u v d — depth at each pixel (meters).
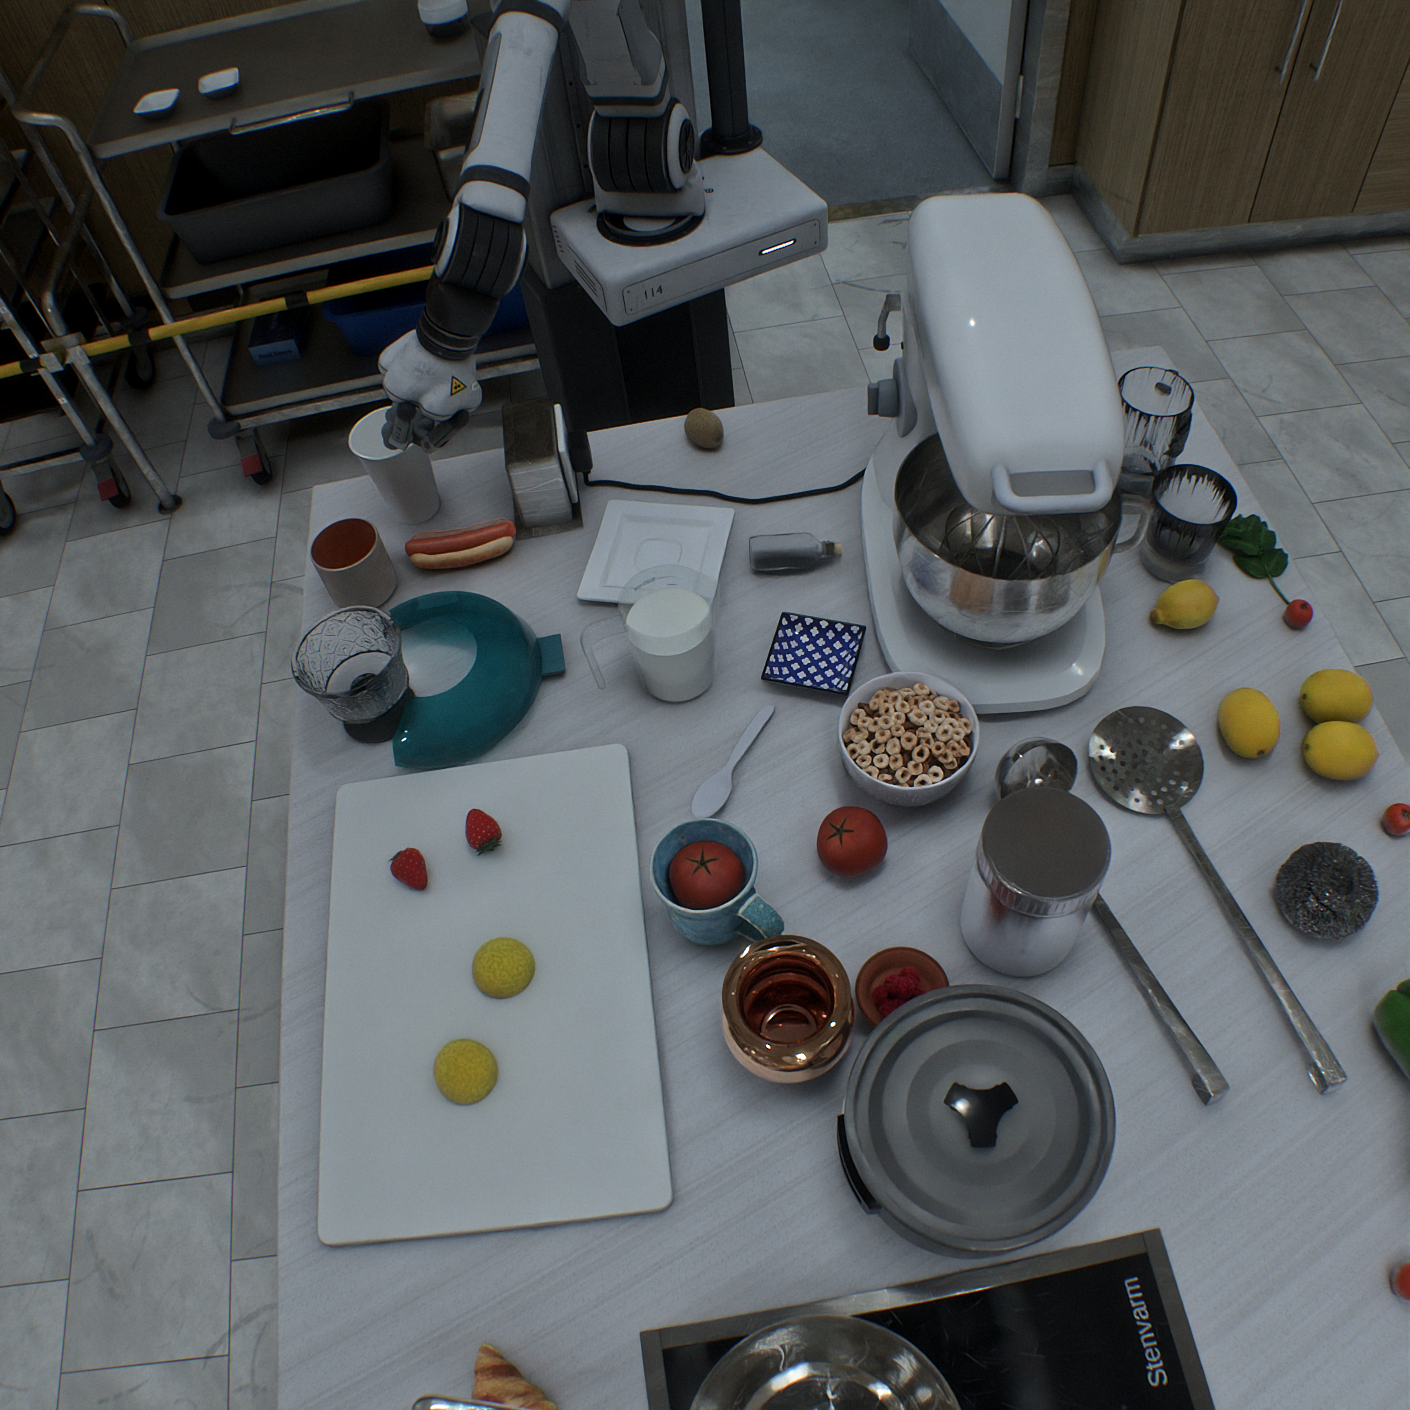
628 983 0.991
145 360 3.012
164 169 2.702
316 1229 0.903
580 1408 0.814
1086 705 1.123
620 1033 0.966
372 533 1.258
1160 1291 0.821
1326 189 2.768
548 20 0.950
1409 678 2.175
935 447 1.097
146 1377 1.655
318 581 1.307
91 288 2.836
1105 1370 0.794
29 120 1.944
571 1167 0.906
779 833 1.075
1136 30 2.554
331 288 2.312
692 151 1.369
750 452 1.360
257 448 2.683
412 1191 0.903
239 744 2.329
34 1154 1.870
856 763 1.054
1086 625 1.131
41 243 2.516
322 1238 0.886
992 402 0.870
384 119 2.404
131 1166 1.849
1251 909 0.989
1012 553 1.169
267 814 2.227
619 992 0.987
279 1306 0.869
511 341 2.674
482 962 0.977
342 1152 0.925
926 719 1.035
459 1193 0.900
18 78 2.439
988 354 0.890
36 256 2.484
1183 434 1.160
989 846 0.870
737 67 1.432
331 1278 0.880
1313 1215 0.840
